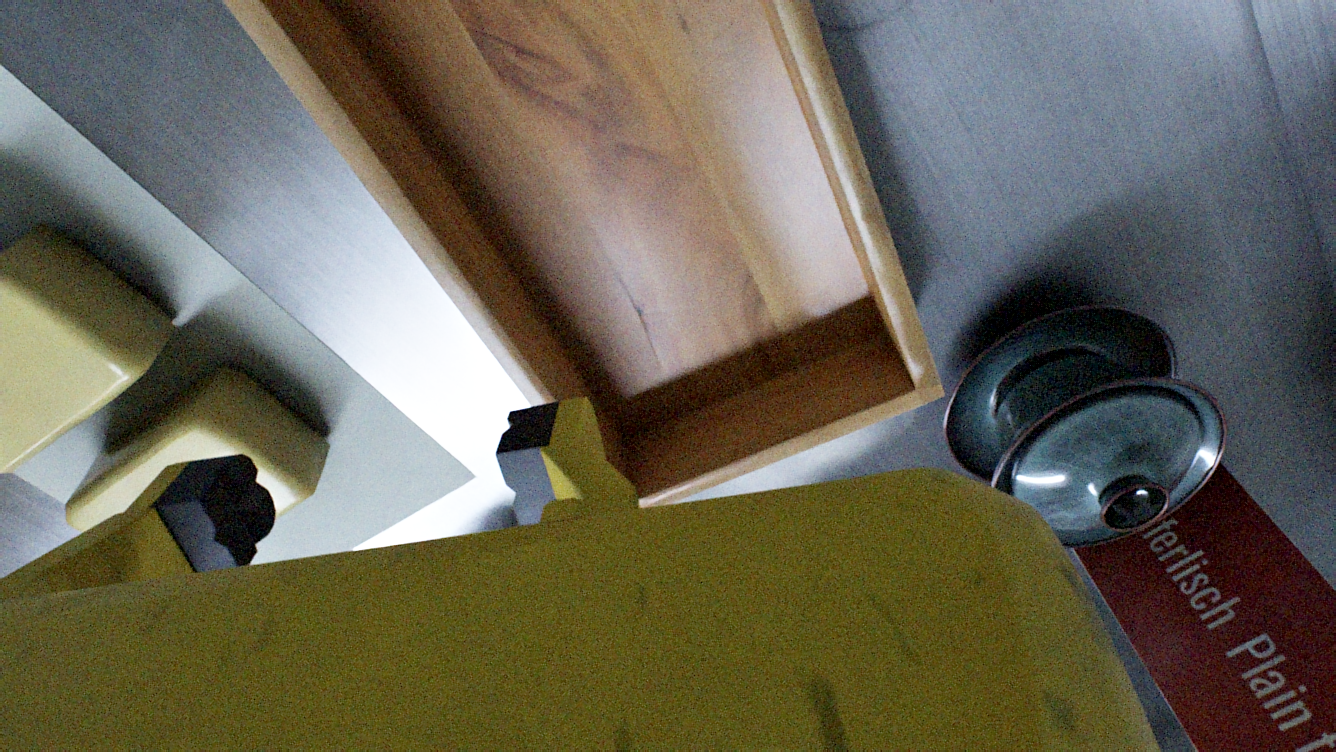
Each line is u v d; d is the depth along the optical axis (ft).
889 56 1.023
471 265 0.999
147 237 1.089
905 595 0.272
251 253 1.116
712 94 0.996
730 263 1.138
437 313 1.194
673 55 0.966
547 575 0.317
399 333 1.209
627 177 1.051
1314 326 1.331
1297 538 1.655
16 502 1.347
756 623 0.276
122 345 1.052
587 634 0.287
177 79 0.976
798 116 1.020
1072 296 1.260
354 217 1.096
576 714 0.260
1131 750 0.200
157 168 1.037
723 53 0.968
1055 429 1.137
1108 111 1.087
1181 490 1.242
